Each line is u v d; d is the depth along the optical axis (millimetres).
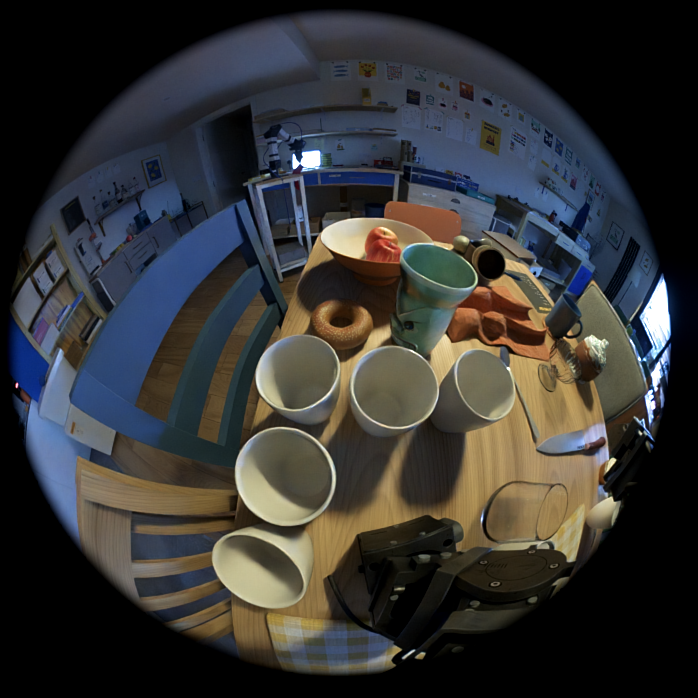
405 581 58
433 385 162
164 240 1465
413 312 214
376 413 237
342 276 425
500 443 193
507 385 157
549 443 163
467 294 169
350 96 889
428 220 705
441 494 169
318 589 98
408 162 1361
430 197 1305
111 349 100
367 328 294
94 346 78
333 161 1599
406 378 210
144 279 140
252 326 1372
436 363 283
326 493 151
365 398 244
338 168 1249
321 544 142
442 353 293
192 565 98
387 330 326
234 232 286
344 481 193
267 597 53
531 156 758
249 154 2362
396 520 157
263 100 863
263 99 851
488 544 103
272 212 2148
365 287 398
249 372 371
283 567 107
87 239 556
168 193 1492
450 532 98
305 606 76
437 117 922
